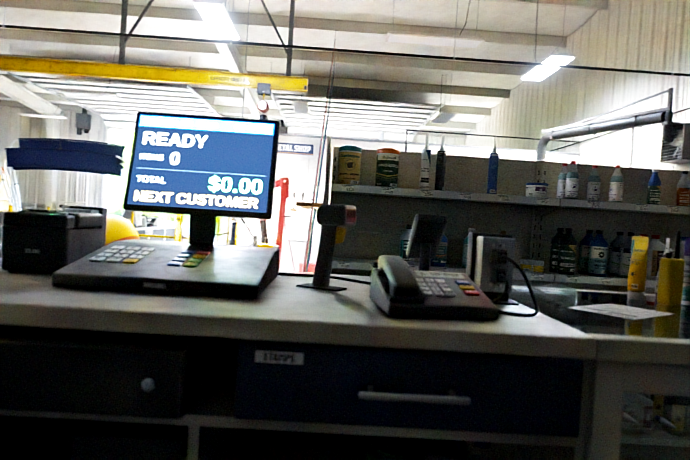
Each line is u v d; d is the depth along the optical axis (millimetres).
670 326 1007
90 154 10231
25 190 16565
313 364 848
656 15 6986
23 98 14547
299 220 8791
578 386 858
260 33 10257
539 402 857
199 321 831
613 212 2991
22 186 16579
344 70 11925
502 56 10639
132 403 827
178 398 828
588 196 2879
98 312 827
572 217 2986
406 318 913
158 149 1298
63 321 826
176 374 827
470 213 2973
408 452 1035
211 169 1292
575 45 9353
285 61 11626
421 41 6641
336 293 1163
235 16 9605
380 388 851
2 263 1154
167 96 12938
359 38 10209
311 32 10094
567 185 2771
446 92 12718
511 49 10278
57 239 1155
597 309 1167
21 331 878
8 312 824
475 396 855
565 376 857
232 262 1147
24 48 11809
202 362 961
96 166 10273
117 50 11594
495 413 856
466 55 10701
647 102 7041
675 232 3001
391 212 2963
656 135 6800
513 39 9727
